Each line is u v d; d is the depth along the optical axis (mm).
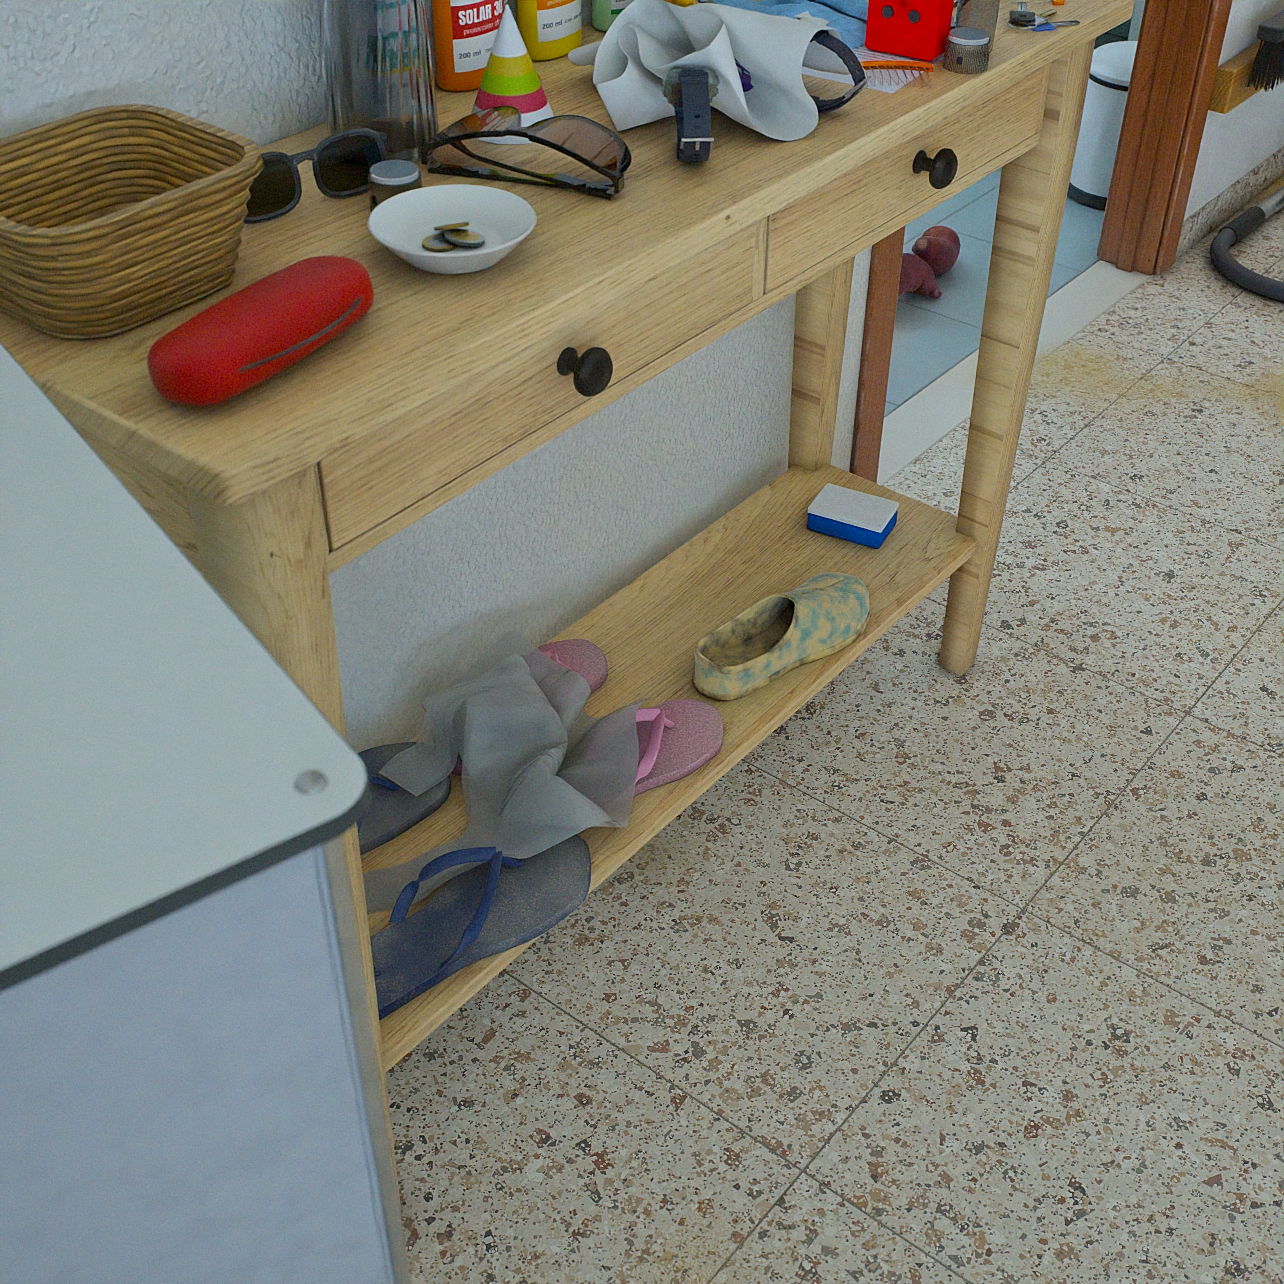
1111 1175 1445
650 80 1214
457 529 1587
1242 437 2434
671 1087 1515
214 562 958
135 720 589
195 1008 587
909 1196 1427
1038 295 1682
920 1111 1497
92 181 1049
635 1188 1432
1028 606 2101
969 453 1810
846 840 1768
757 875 1727
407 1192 1426
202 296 1008
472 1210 1413
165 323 986
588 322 1112
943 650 1987
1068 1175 1445
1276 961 1640
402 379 935
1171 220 2795
